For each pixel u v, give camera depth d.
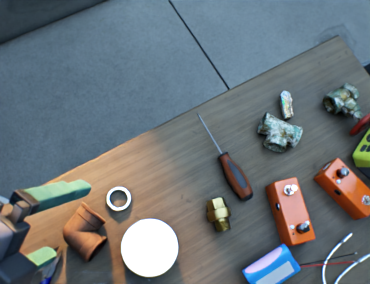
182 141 0.583
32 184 1.316
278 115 0.622
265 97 0.630
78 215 0.492
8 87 1.417
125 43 1.553
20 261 0.290
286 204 0.537
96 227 0.495
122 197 0.542
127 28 1.578
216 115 0.605
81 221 0.487
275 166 0.593
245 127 0.606
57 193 0.342
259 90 0.632
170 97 1.505
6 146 1.344
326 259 0.537
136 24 1.590
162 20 1.616
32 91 1.426
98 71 1.494
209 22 1.649
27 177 1.321
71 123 1.409
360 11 1.812
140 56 1.544
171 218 0.543
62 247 0.507
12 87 1.419
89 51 1.517
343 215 0.583
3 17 1.352
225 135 0.597
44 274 0.487
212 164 0.578
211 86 1.548
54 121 1.402
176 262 0.524
